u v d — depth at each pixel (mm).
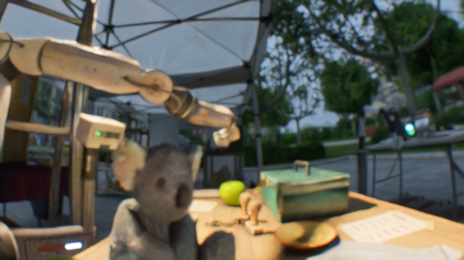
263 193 473
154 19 2416
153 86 359
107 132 471
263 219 331
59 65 363
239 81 2588
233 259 165
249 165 6524
